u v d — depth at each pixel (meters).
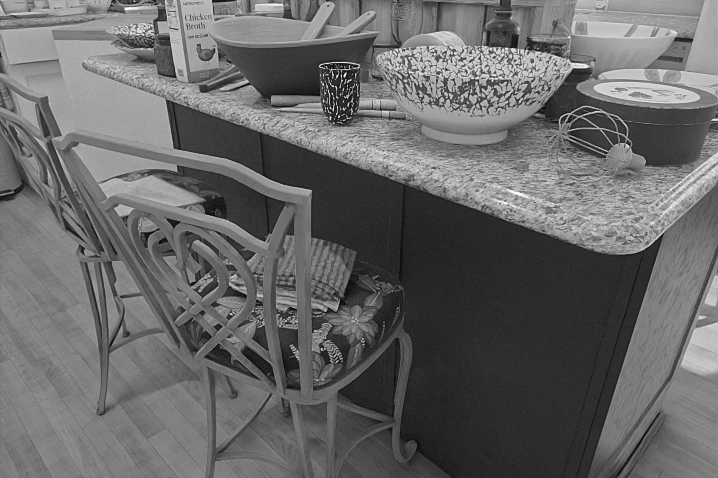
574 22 1.417
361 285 1.033
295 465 1.395
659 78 1.138
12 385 1.649
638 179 0.727
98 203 0.786
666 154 0.761
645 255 0.815
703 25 1.122
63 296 2.082
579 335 0.953
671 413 1.561
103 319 1.429
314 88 1.072
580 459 1.039
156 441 1.461
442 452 1.358
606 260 0.869
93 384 1.655
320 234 1.423
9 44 2.509
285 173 1.445
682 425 1.521
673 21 2.594
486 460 1.246
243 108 1.076
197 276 2.116
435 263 1.151
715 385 1.665
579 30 1.420
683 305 1.217
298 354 0.864
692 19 2.686
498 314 1.072
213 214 1.392
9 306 2.020
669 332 1.205
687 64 1.178
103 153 2.289
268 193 0.593
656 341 1.119
